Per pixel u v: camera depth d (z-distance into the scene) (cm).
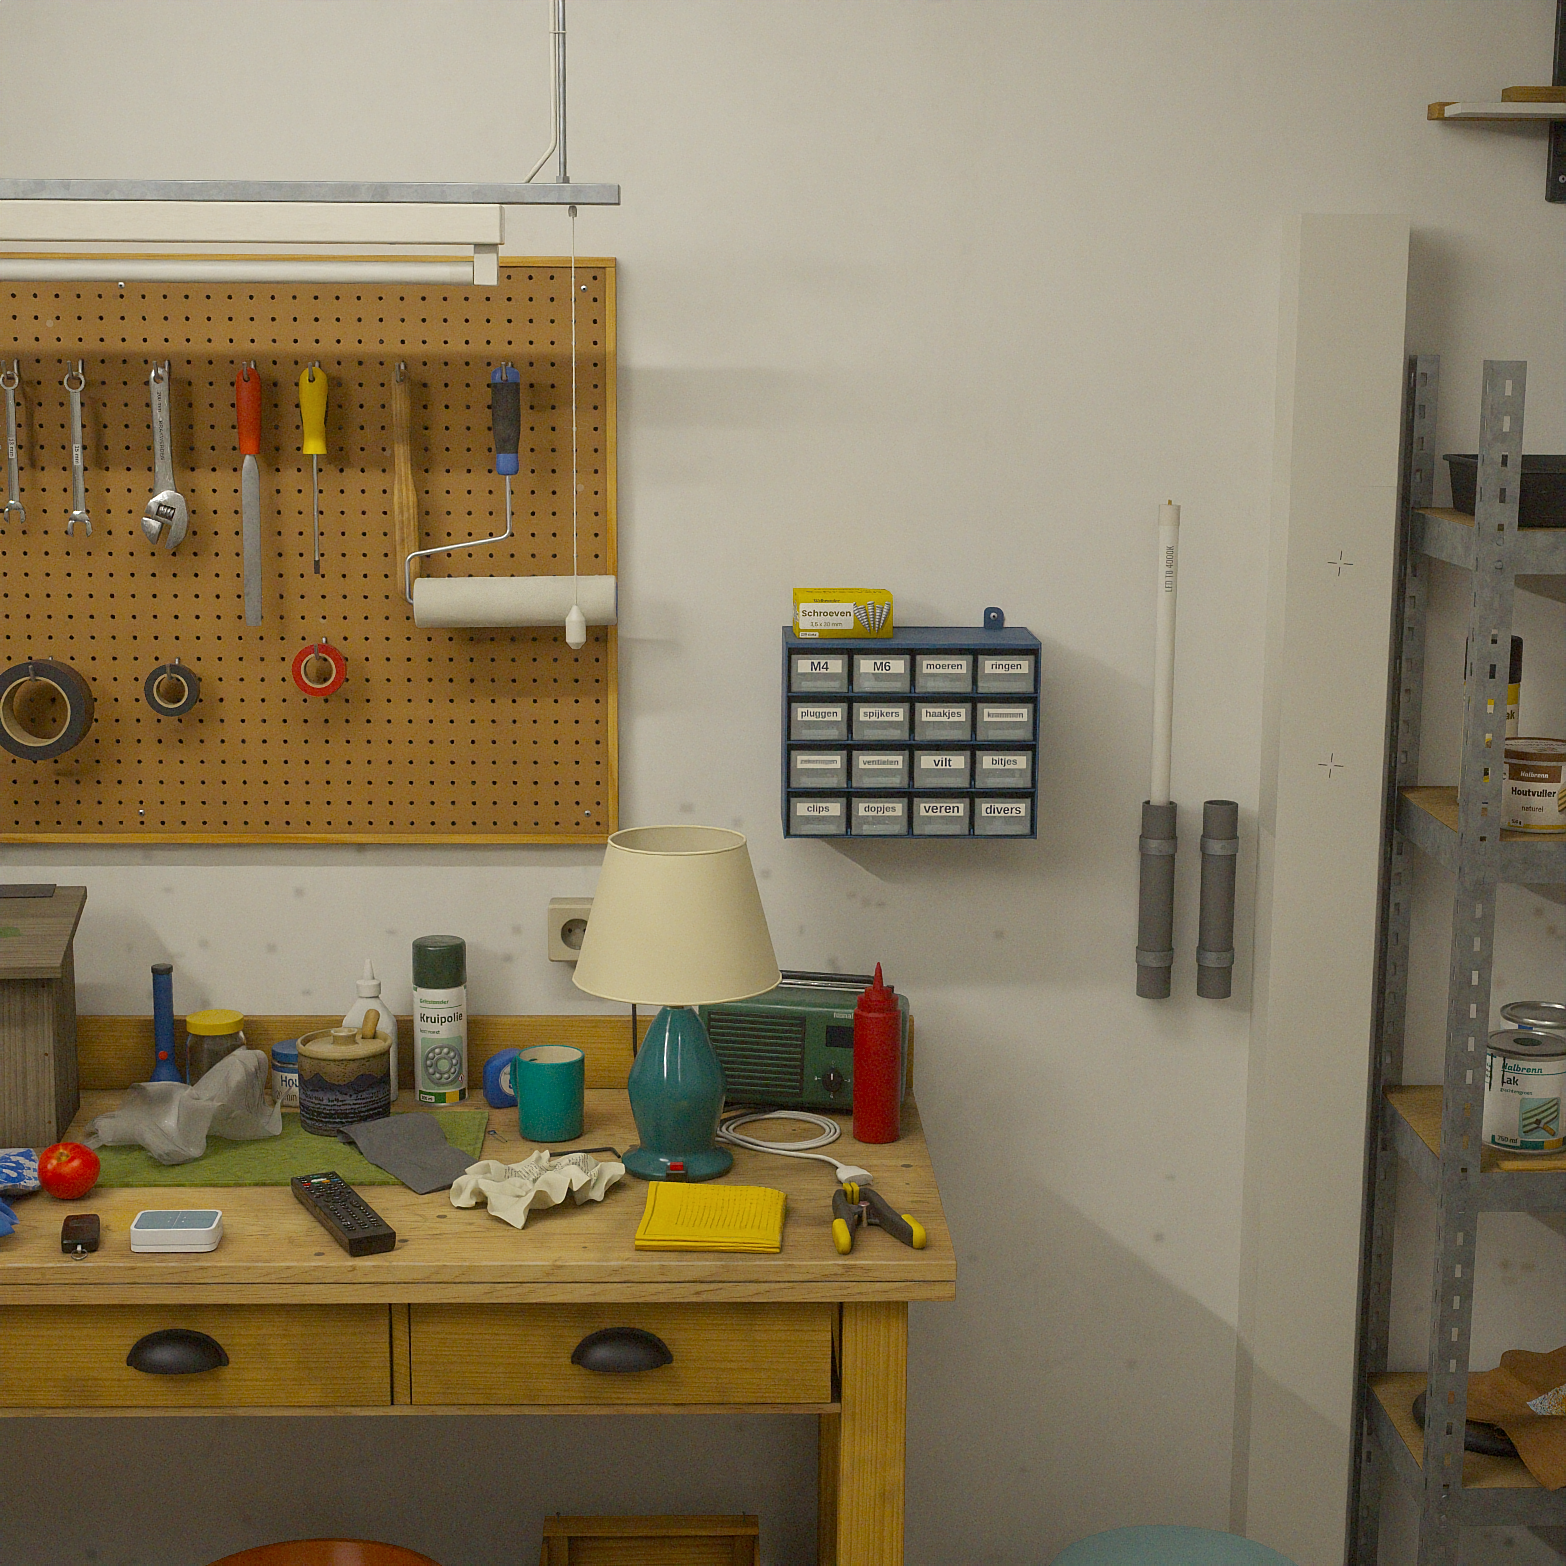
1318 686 304.0
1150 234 303.9
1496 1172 289.6
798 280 303.8
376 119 299.2
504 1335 265.3
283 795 310.9
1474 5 300.2
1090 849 317.1
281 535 305.3
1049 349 306.0
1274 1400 320.1
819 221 302.6
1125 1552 293.3
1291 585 301.8
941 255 303.7
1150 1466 332.0
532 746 310.6
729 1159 288.2
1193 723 314.6
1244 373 307.1
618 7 297.7
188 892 315.1
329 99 298.6
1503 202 304.3
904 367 305.9
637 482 307.5
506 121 299.6
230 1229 268.6
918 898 317.6
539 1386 266.4
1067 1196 325.1
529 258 299.9
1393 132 302.5
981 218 303.1
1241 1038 322.0
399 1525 330.7
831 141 301.0
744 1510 331.6
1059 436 307.9
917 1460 331.0
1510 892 319.5
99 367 301.2
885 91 300.2
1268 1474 321.9
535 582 298.0
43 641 306.8
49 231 267.5
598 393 303.3
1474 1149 288.7
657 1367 264.5
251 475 299.8
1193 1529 298.6
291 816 311.4
